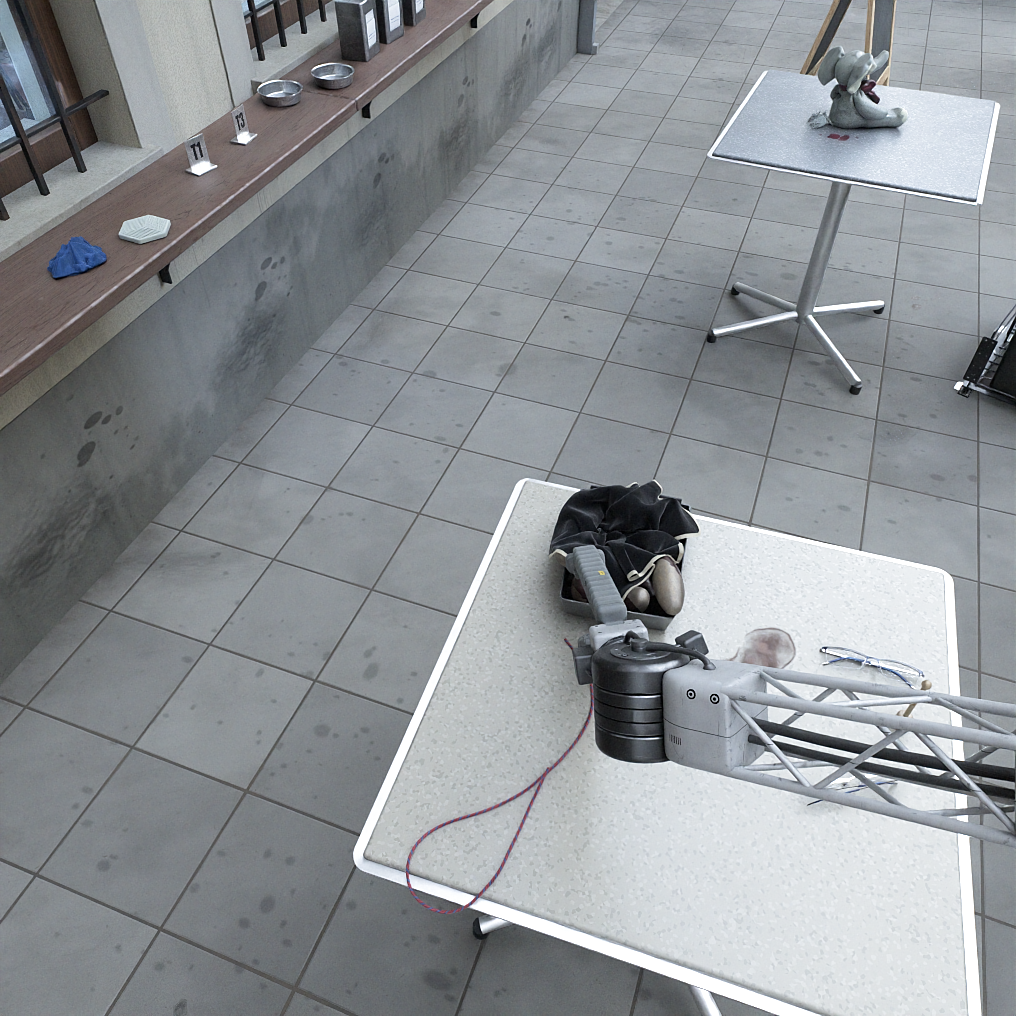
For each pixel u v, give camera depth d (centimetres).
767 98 271.5
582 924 100.4
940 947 98.9
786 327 311.8
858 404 281.2
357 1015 158.7
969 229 360.5
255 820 184.1
